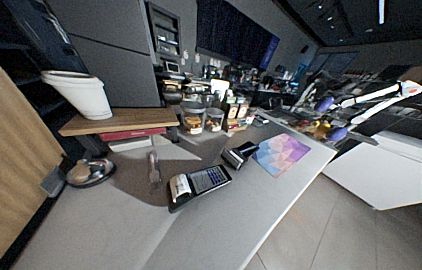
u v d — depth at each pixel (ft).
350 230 3.680
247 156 1.425
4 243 0.607
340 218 3.939
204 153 1.495
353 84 2.547
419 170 3.627
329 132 2.642
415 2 7.142
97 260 0.635
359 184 4.624
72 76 0.910
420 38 10.592
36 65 5.041
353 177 4.727
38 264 0.611
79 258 0.634
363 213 4.317
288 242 3.035
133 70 1.287
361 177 4.550
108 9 0.992
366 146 4.332
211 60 8.612
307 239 3.194
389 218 4.391
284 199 1.142
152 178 1.050
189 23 6.687
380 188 4.232
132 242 0.702
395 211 4.730
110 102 1.363
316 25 10.437
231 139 1.950
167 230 0.770
